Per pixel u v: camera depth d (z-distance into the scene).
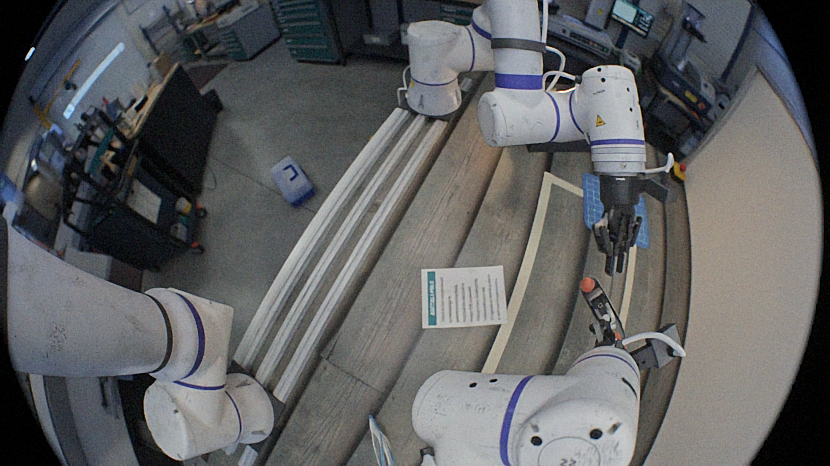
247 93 2.444
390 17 2.312
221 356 0.369
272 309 0.598
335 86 2.244
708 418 0.174
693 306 0.473
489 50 0.623
